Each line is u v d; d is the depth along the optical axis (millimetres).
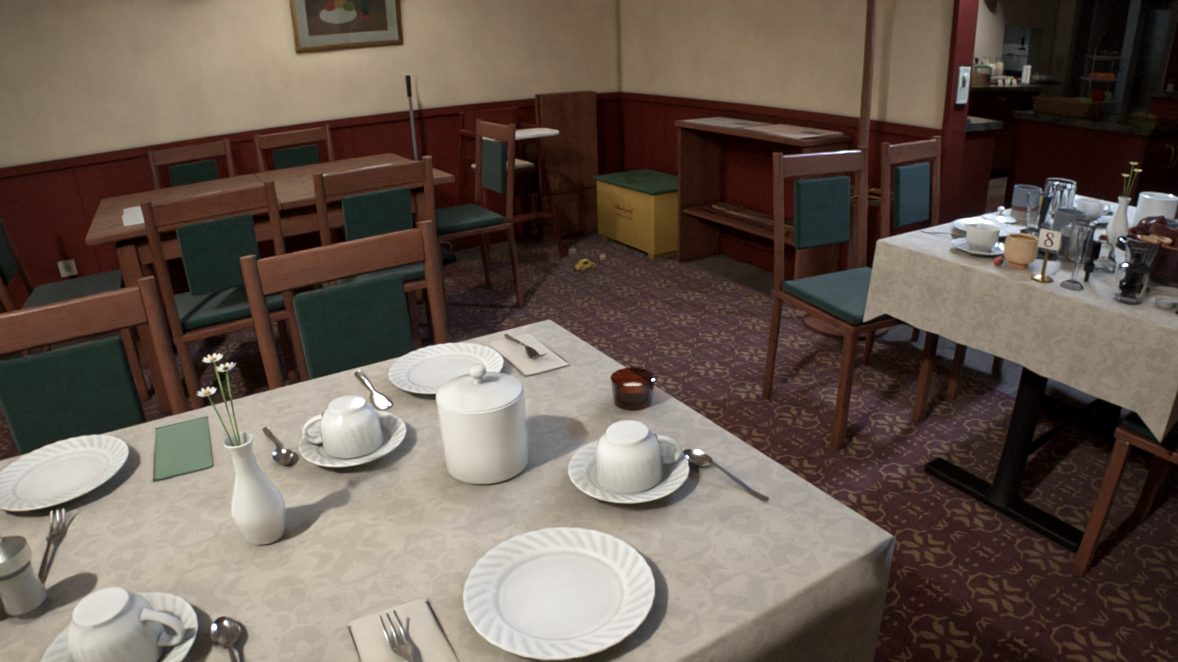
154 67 3311
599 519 824
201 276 2167
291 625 670
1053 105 3761
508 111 4240
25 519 819
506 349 1268
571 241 4675
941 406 2538
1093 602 1595
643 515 829
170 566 746
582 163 4654
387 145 4111
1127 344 1360
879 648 1531
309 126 3821
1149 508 1836
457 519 829
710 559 754
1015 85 6423
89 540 784
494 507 850
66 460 936
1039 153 3832
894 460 2231
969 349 2984
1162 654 1431
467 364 1203
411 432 1016
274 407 1093
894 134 3090
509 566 734
